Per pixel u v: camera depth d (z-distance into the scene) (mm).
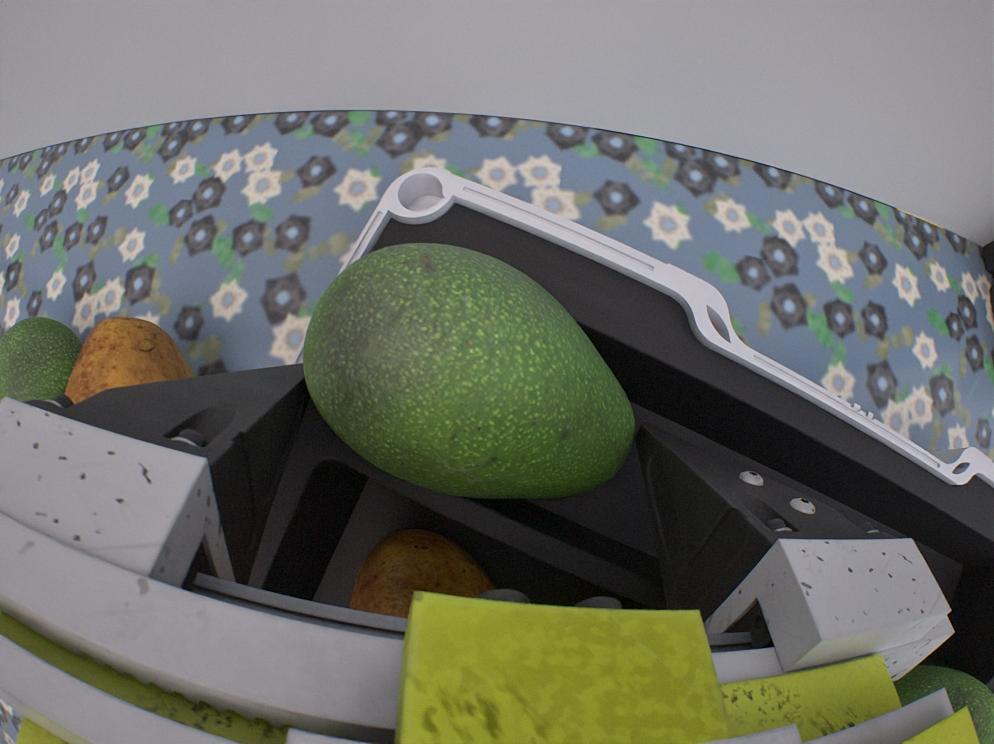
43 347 144
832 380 177
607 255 132
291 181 200
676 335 131
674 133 190
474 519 124
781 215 190
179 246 197
